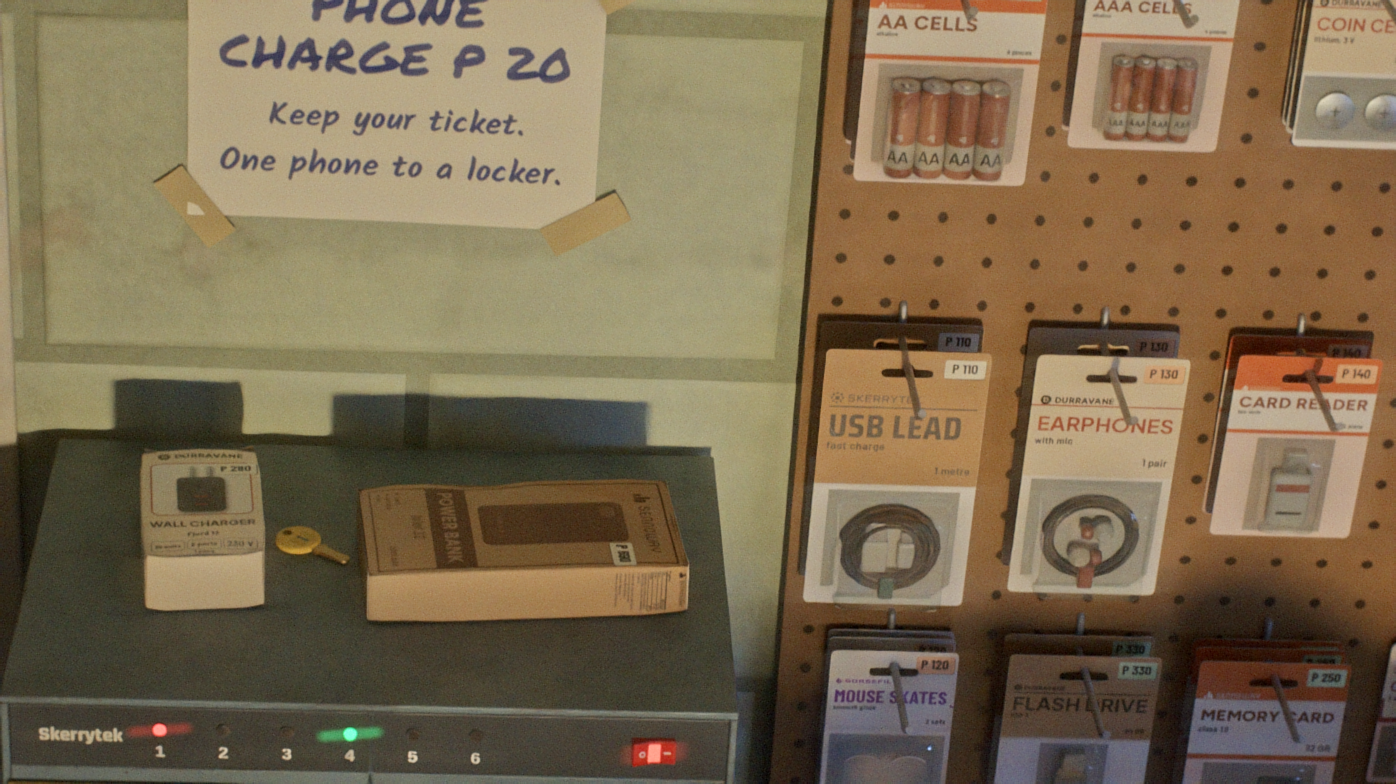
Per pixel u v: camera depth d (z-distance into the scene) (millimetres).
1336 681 1933
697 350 1876
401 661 1701
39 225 1823
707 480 1871
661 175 1825
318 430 1888
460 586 1724
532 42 1782
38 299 1844
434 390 1880
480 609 1732
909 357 1814
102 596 1736
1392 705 1973
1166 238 1832
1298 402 1848
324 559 1779
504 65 1788
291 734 1672
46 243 1826
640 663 1712
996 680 1960
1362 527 1923
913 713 1933
